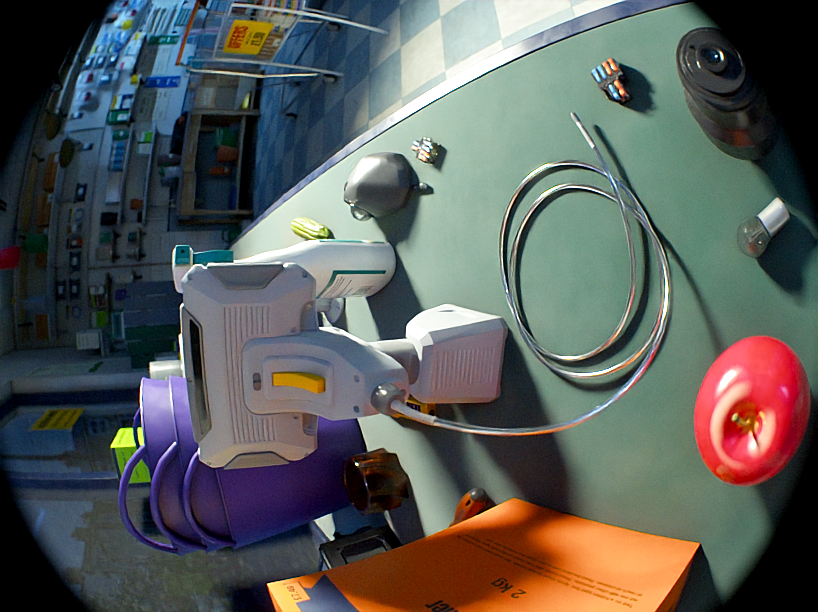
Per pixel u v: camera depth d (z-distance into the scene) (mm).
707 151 176
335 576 234
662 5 161
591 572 197
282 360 279
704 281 194
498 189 346
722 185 172
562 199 288
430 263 441
